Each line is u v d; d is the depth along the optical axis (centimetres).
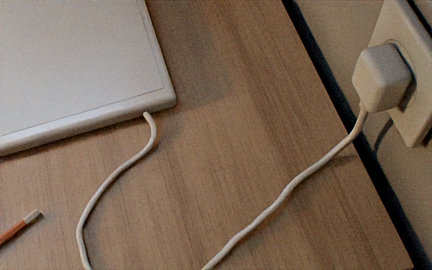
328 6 50.2
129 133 55.4
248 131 52.5
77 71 57.9
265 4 58.7
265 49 56.1
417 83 36.3
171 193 51.5
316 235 46.6
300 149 50.4
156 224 50.4
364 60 37.8
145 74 55.7
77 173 54.8
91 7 61.5
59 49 59.8
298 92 53.1
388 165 46.9
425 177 41.1
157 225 50.4
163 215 50.7
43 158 56.5
